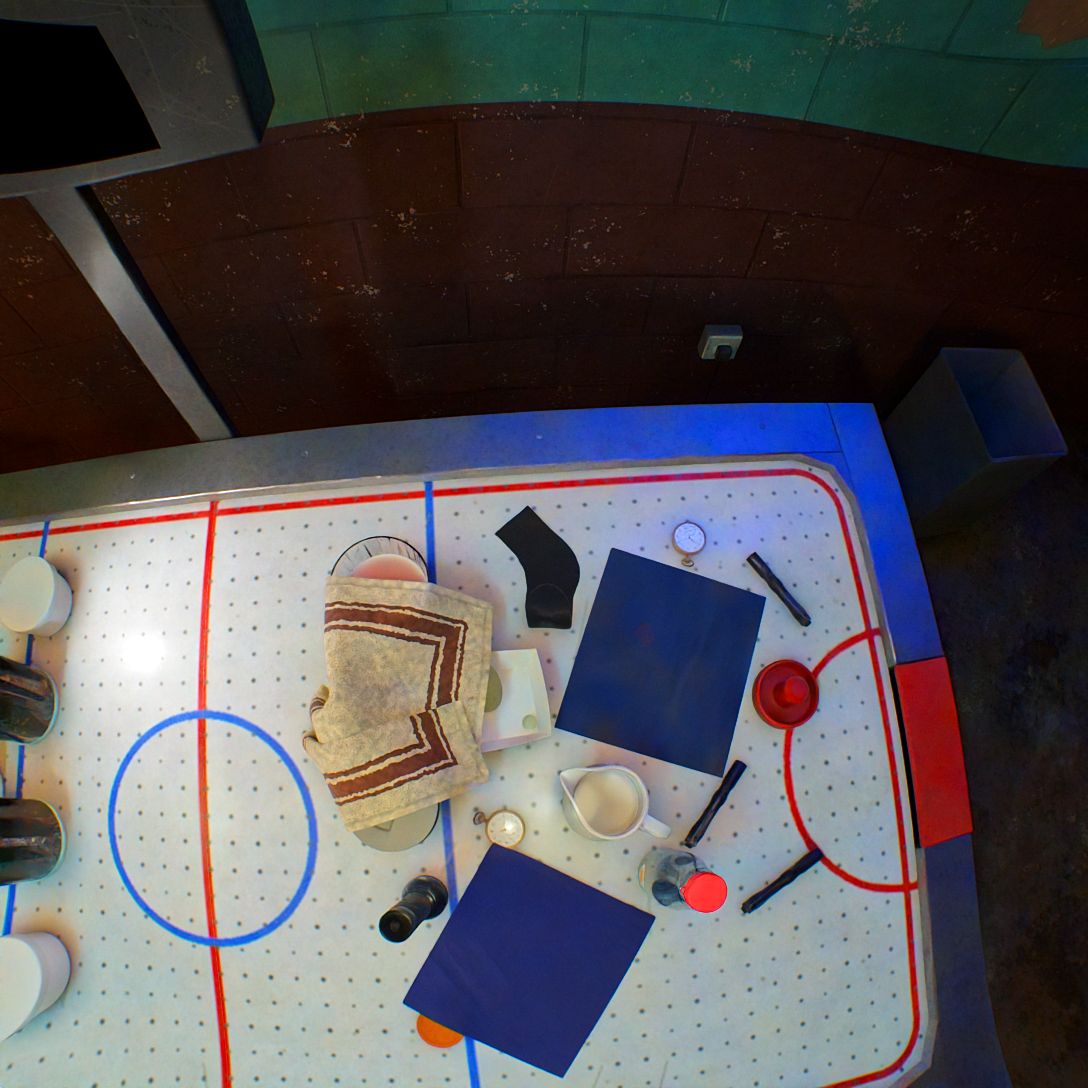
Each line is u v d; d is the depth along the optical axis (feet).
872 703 2.913
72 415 4.931
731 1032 2.364
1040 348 5.311
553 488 3.212
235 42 1.299
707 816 2.653
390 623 2.542
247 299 4.161
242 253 3.755
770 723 2.815
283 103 2.798
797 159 3.455
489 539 3.105
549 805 2.704
